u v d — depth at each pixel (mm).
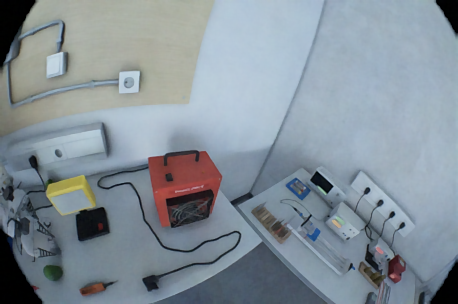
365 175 708
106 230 283
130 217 380
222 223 497
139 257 284
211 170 414
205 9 361
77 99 256
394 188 544
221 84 647
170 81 474
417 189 377
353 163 810
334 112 877
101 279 154
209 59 532
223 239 441
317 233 535
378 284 242
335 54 751
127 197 438
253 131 1036
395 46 353
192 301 613
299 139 1147
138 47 321
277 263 1056
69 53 152
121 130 455
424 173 335
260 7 473
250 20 503
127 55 313
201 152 474
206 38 462
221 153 950
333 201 762
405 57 321
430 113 265
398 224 443
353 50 632
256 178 1600
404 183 477
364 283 289
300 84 1045
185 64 469
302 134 1118
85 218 251
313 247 496
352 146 806
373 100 626
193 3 322
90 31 168
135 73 340
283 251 483
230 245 427
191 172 383
